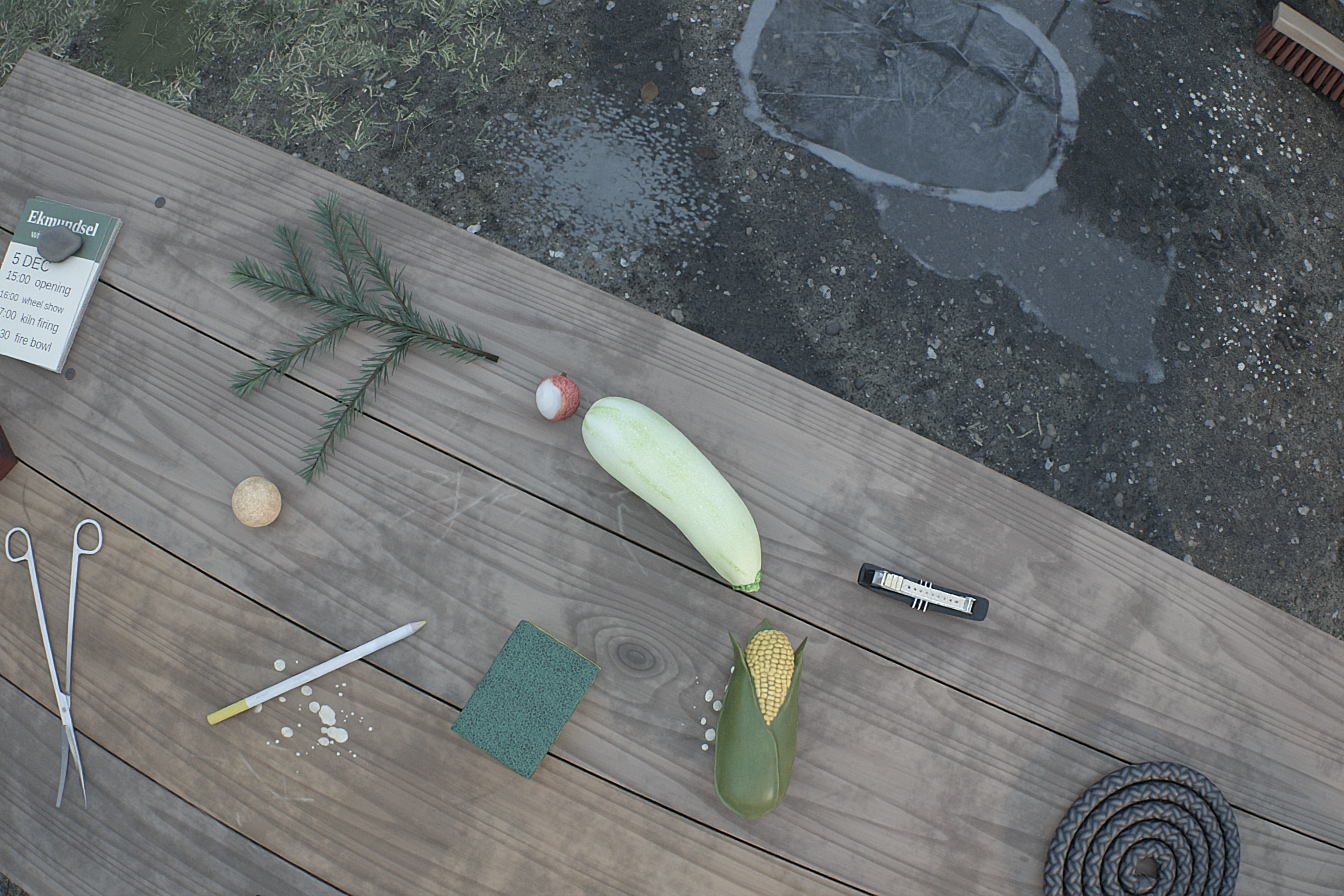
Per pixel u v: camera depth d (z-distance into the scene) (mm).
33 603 857
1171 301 1755
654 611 874
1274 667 875
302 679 845
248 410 899
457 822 834
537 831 835
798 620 876
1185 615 883
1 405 894
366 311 903
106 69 1800
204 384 903
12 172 943
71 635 849
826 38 1837
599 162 1773
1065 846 825
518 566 879
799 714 860
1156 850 824
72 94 961
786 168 1781
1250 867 836
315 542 878
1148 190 1798
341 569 874
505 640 866
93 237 918
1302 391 1730
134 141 951
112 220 923
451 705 865
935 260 1755
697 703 860
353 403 890
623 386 912
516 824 836
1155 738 861
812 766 852
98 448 888
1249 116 1842
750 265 1744
